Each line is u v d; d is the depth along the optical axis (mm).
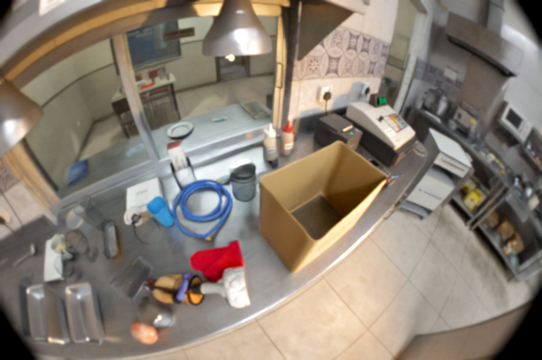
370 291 1043
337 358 674
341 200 581
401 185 704
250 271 455
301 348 769
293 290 414
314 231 555
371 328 808
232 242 491
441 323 615
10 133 94
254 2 460
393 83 2320
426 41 1236
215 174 732
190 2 355
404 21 1601
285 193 497
